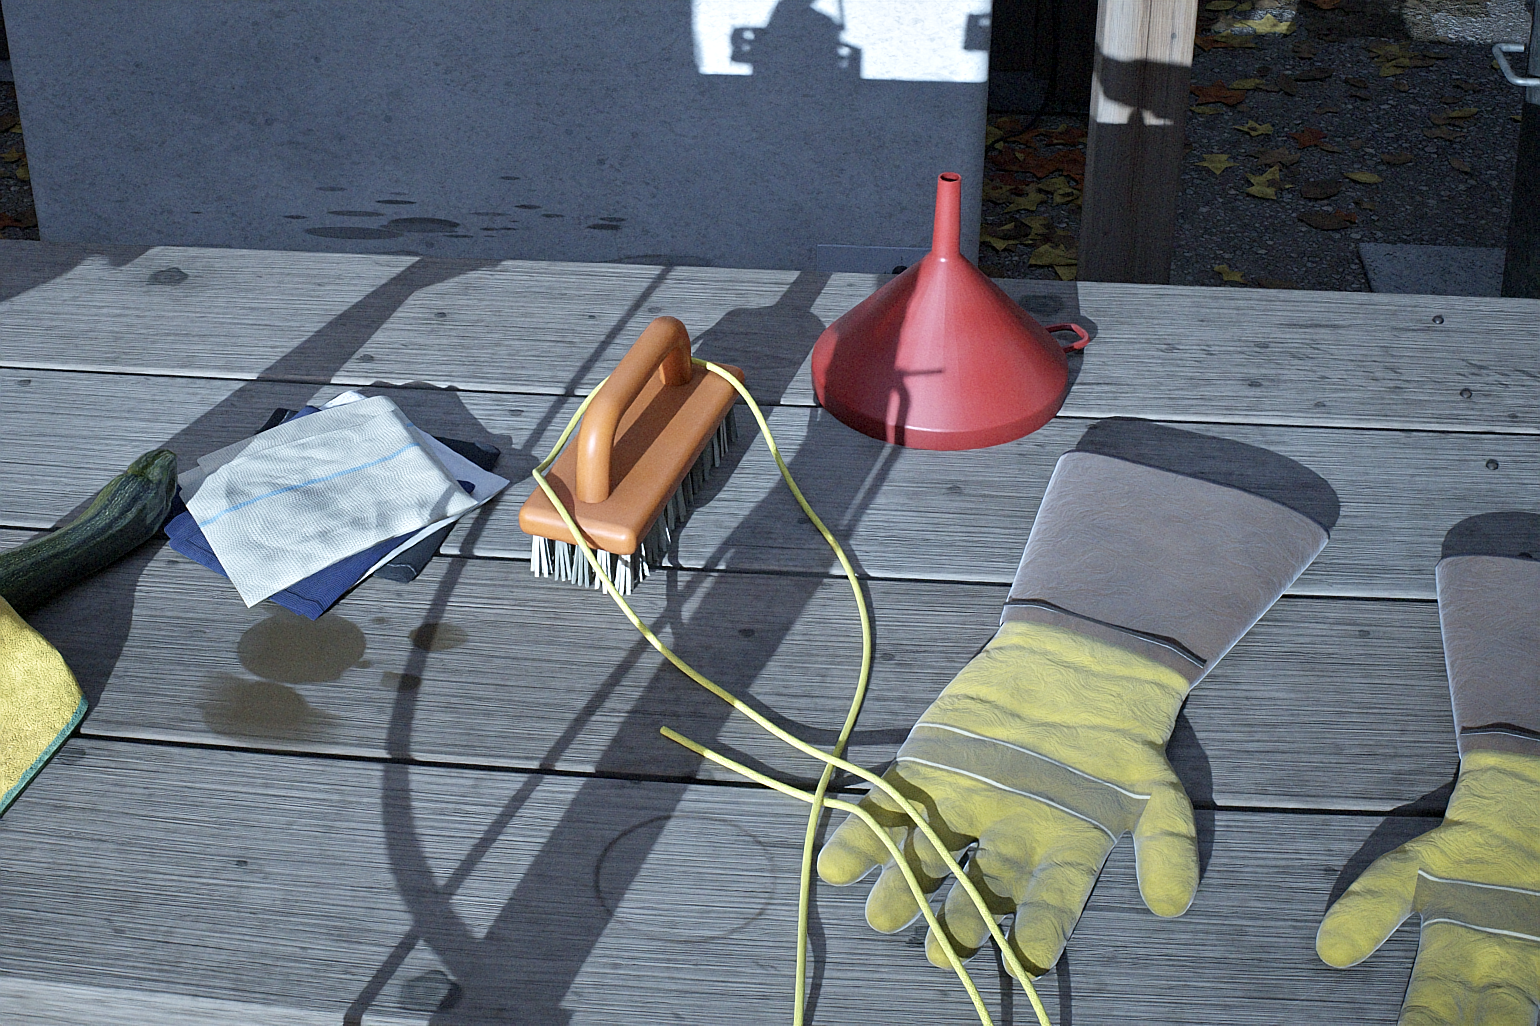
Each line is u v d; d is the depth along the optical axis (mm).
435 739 957
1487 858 845
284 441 1143
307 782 934
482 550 1079
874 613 1027
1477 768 895
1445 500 1090
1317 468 1119
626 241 2755
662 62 2631
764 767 936
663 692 981
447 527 1091
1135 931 844
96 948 849
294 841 902
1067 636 977
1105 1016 807
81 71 2732
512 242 2775
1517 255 2592
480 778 934
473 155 2722
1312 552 1031
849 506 1103
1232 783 916
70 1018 839
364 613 1036
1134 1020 804
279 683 992
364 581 1058
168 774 939
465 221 2769
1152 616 983
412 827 908
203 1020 829
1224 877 868
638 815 912
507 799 922
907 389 1148
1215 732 945
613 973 835
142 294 1308
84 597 1050
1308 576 1040
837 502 1106
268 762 945
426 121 2707
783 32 2593
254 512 1082
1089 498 1062
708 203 2715
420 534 1074
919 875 856
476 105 2688
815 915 859
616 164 2704
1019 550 1067
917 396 1146
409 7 2636
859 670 991
